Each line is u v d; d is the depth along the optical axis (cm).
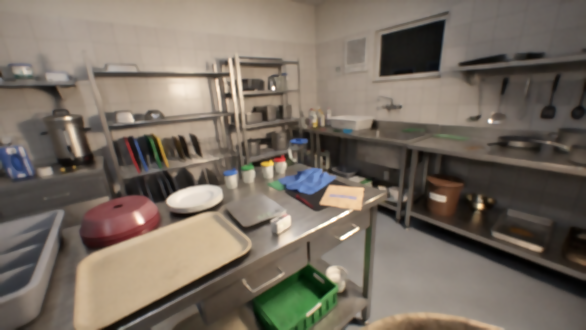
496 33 197.8
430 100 249.4
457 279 170.2
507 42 193.7
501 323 137.6
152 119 215.4
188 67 259.8
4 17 176.6
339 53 329.5
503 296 154.8
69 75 196.2
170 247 80.0
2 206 155.6
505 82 196.6
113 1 211.7
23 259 69.2
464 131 229.0
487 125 215.8
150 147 233.7
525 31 184.4
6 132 188.7
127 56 225.6
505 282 165.5
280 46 324.7
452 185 200.1
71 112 209.5
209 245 80.0
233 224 93.3
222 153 274.1
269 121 297.1
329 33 335.8
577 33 164.9
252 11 290.9
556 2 169.3
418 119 263.4
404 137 265.0
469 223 199.6
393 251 202.7
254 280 78.0
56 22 193.2
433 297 156.7
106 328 53.1
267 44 312.2
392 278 174.1
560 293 154.8
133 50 227.4
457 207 226.6
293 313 126.1
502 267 179.1
